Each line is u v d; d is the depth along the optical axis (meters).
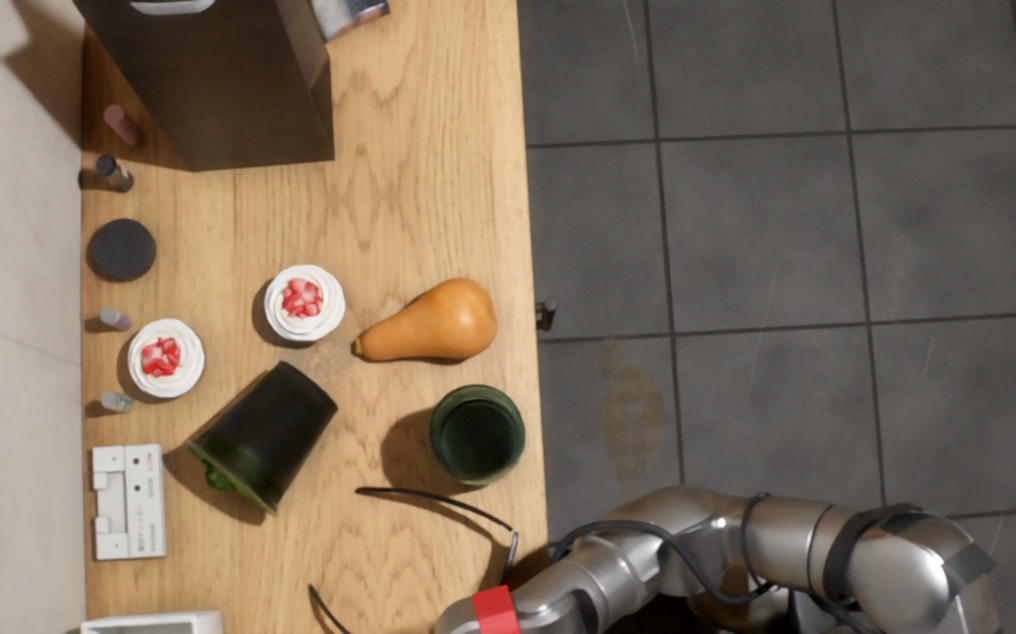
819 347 2.041
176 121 1.088
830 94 2.109
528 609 0.921
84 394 1.180
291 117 1.101
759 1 2.135
